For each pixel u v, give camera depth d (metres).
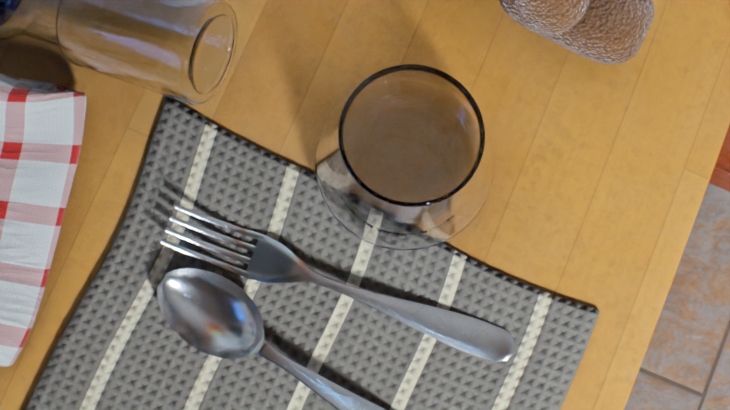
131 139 0.533
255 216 0.524
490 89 0.538
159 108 0.535
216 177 0.527
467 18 0.545
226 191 0.526
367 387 0.511
